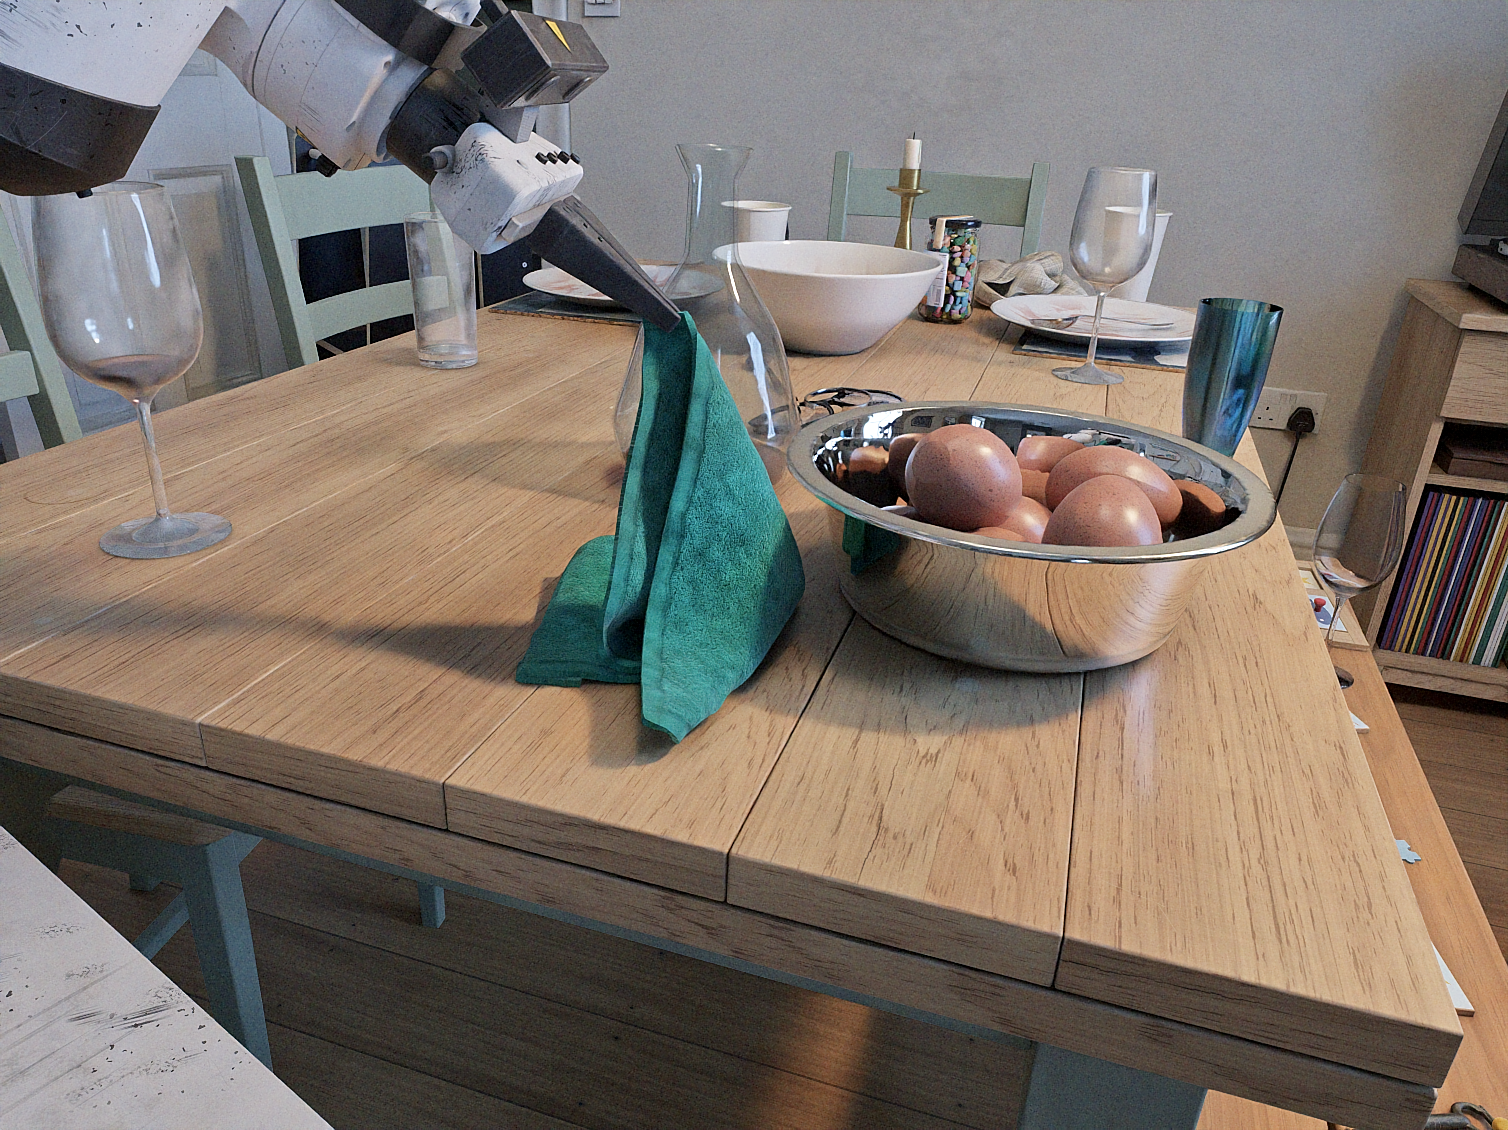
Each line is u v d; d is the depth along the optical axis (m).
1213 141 2.135
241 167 1.335
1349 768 0.496
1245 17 2.042
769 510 0.552
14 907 0.446
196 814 0.649
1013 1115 1.203
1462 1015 0.763
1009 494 0.580
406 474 0.808
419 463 0.831
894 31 2.241
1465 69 1.967
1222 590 0.671
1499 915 1.532
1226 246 2.198
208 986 0.978
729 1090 1.220
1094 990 0.395
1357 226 2.113
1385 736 1.098
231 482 0.779
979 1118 1.198
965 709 0.530
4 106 0.382
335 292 2.473
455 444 0.877
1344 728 0.527
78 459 0.811
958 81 2.239
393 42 0.461
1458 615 1.967
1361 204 2.097
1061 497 0.635
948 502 0.573
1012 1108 1.212
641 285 0.524
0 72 0.377
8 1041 0.385
